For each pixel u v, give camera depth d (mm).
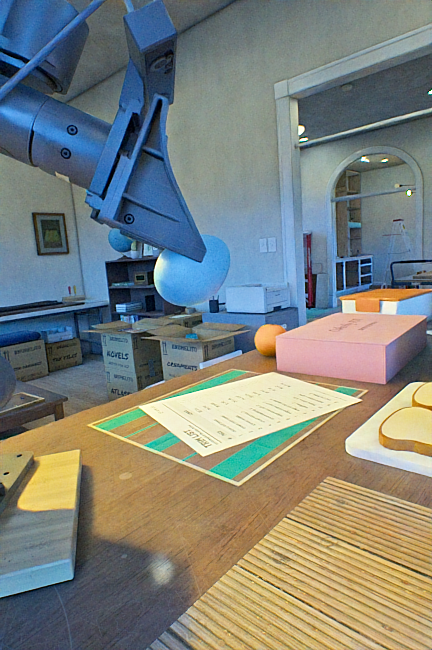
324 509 370
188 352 2710
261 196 3376
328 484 409
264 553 321
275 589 286
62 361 4774
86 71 4219
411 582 283
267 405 632
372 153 7214
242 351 3127
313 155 7925
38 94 318
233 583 294
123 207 317
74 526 348
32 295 4907
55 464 455
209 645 248
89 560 328
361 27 2659
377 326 836
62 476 428
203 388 742
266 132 3247
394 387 675
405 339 785
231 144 3486
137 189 316
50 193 5007
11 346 4211
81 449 531
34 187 4858
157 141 313
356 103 5746
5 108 306
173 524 366
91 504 406
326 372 759
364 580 287
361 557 309
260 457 474
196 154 3760
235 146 3463
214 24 3398
